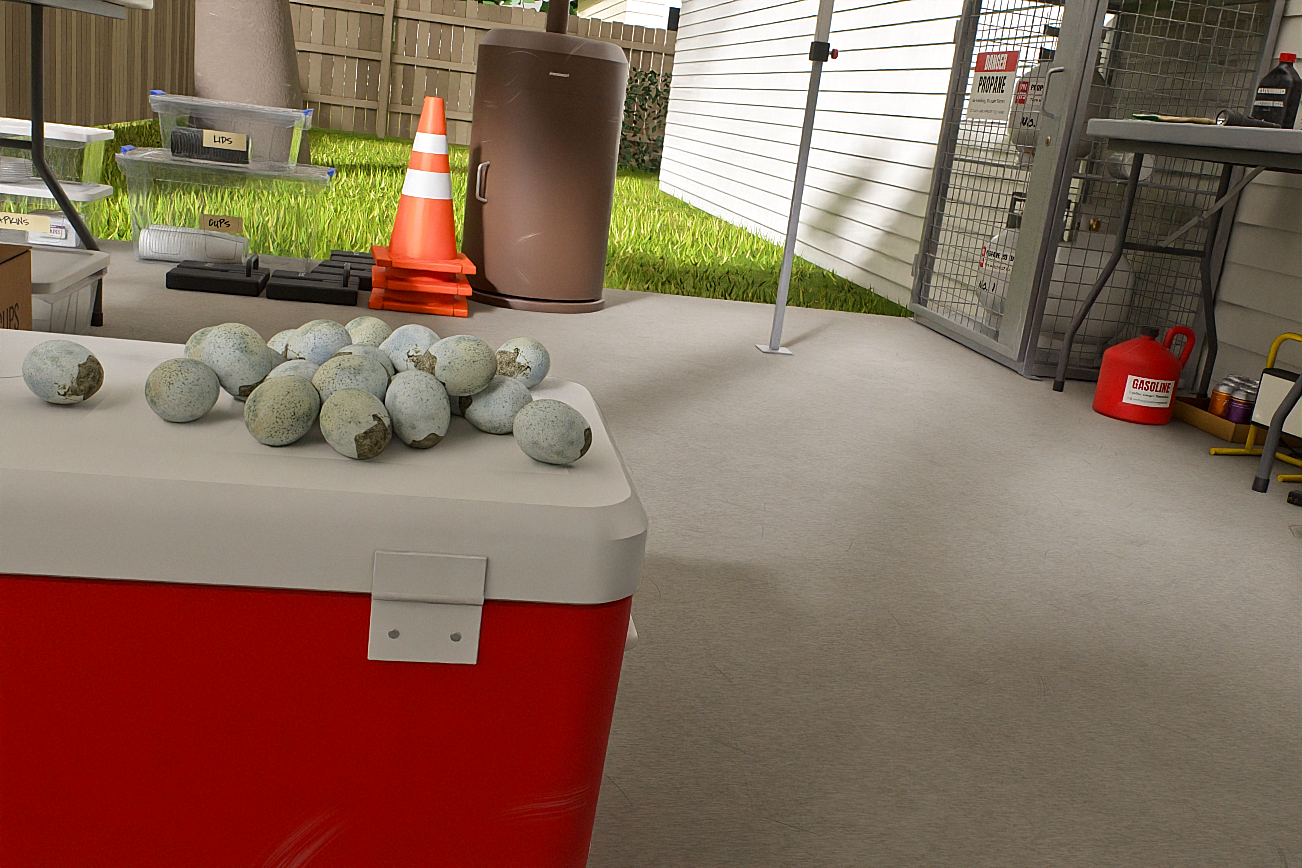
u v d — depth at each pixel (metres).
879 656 1.509
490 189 3.546
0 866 0.721
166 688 0.702
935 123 5.733
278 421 0.735
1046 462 2.584
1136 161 3.257
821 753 1.256
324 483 0.699
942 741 1.314
